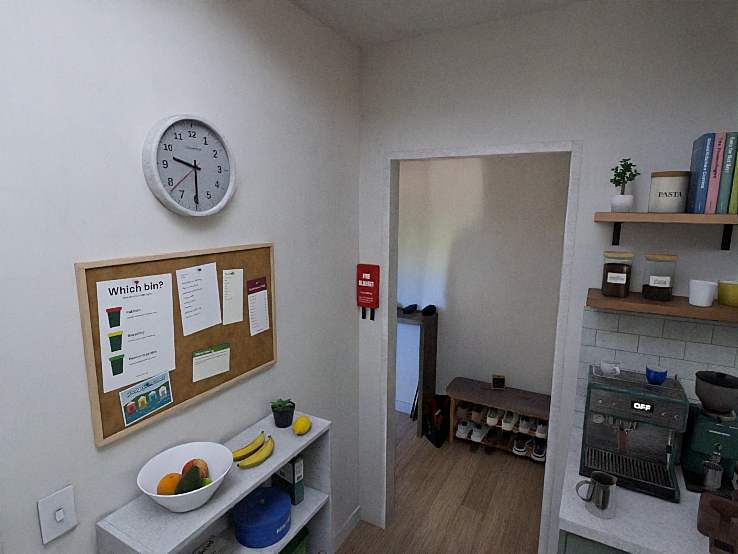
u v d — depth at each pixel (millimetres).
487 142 1820
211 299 1370
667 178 1391
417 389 3587
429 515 2510
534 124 1720
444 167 3270
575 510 1309
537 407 2896
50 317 979
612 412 1421
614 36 1548
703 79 1444
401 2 1590
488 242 3188
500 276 3180
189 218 1286
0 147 872
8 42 868
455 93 1857
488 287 3237
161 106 1175
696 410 1352
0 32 856
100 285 1059
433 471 2925
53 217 967
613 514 1277
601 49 1573
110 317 1088
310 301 1873
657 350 1616
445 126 1899
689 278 1542
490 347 3297
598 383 1442
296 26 1637
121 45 1066
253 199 1515
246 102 1447
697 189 1327
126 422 1149
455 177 3239
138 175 1134
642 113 1540
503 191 3081
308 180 1786
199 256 1315
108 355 1091
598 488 1277
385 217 2110
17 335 925
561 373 1807
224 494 1211
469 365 3404
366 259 2201
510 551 2253
